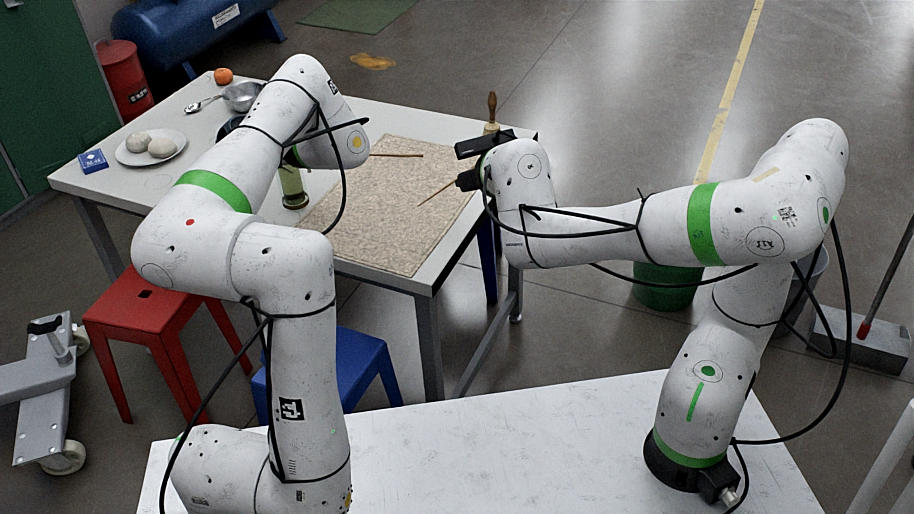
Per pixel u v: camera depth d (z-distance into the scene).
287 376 1.005
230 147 1.099
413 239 1.687
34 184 3.101
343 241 1.695
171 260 0.961
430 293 1.586
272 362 1.010
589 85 3.798
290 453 1.053
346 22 4.618
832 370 2.255
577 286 2.611
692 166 3.166
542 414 1.474
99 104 3.328
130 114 3.554
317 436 1.048
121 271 2.238
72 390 2.354
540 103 3.675
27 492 2.066
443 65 4.073
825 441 2.060
